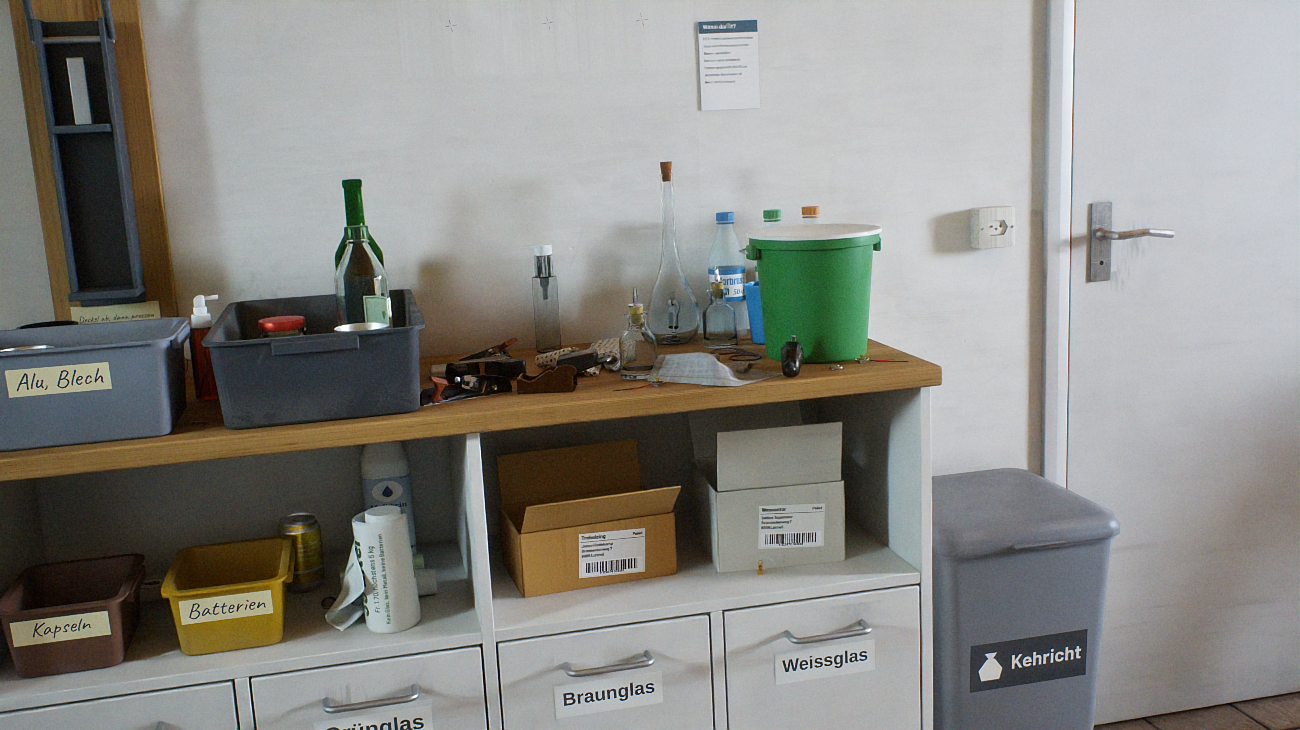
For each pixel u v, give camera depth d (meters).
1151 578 2.550
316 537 1.948
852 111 2.224
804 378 1.795
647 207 2.169
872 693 1.927
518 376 1.884
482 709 1.784
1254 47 2.388
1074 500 2.153
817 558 1.967
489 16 2.051
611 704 1.829
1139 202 2.391
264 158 2.010
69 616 1.674
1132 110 2.353
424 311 2.112
